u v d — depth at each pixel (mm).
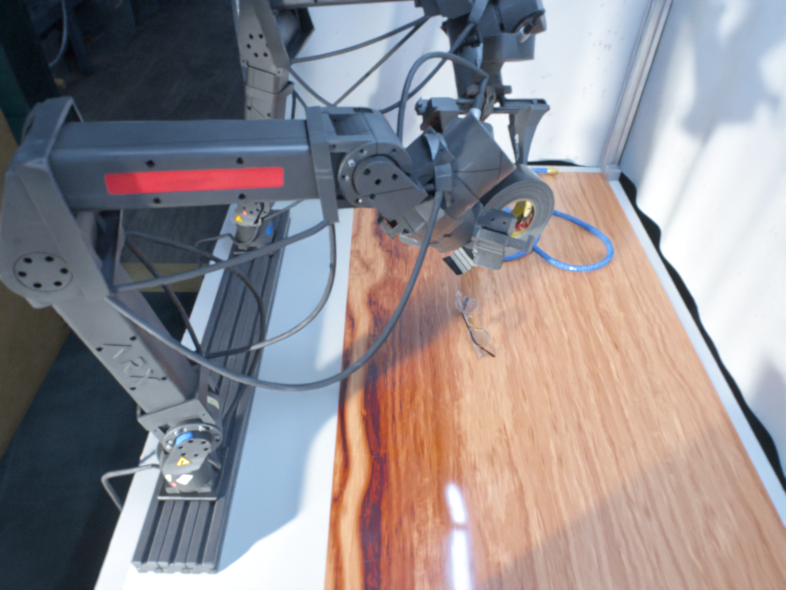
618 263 1048
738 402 960
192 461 613
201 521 652
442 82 1186
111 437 1627
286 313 941
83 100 3196
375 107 1215
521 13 646
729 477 736
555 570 648
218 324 879
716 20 920
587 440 773
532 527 684
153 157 391
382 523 685
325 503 703
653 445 769
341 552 659
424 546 666
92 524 1442
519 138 700
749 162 840
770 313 777
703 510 703
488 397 823
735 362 852
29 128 415
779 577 645
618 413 806
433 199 478
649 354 888
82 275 410
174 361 550
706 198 944
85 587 1332
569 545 669
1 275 400
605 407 813
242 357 831
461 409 807
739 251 846
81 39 3332
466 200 480
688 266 1003
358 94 1203
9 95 1569
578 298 978
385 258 1046
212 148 401
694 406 817
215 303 912
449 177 464
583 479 731
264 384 446
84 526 1438
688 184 991
